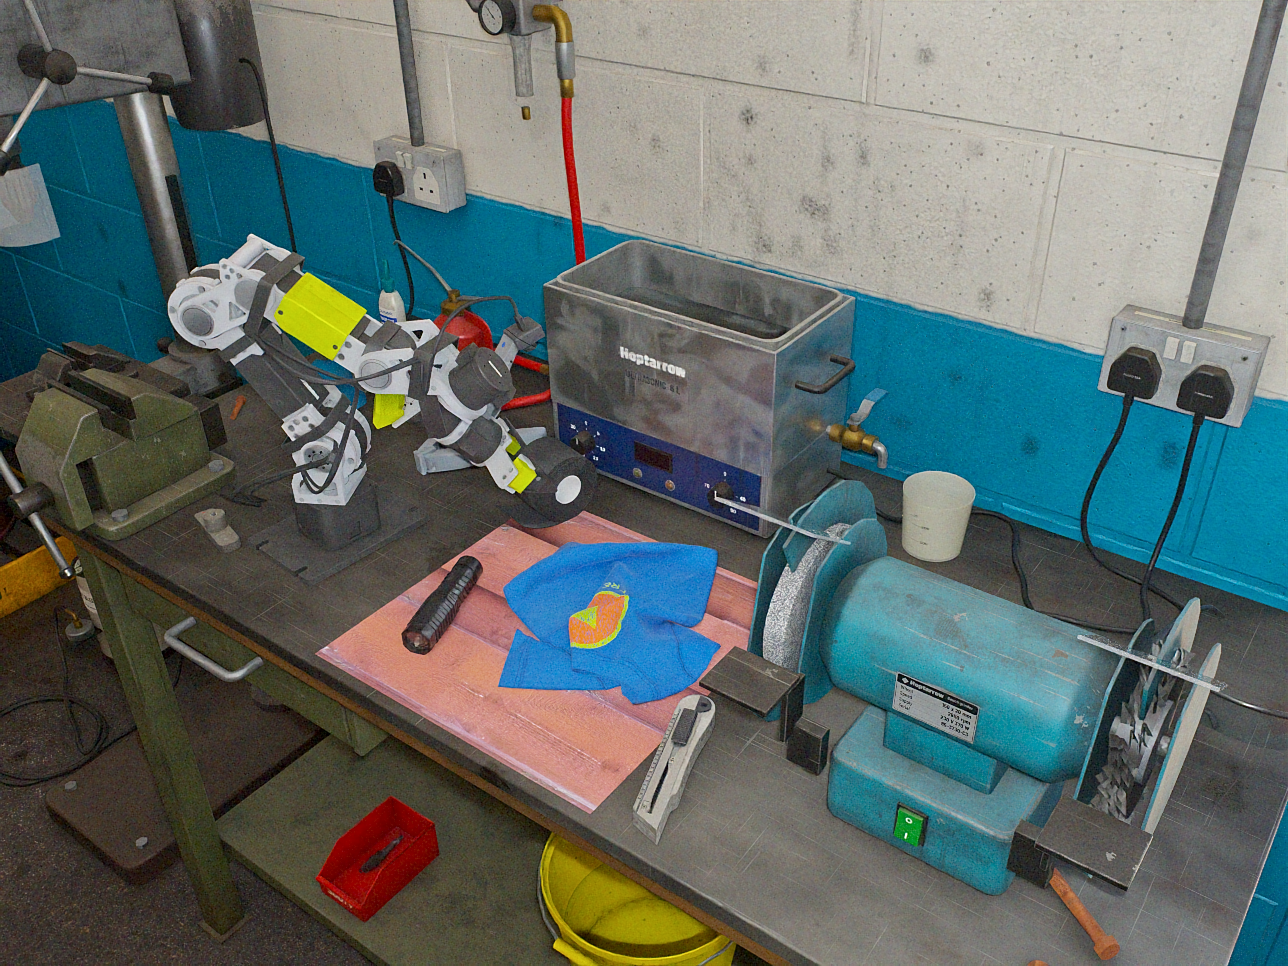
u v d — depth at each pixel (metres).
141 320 2.619
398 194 1.811
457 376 1.279
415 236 1.928
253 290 1.227
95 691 2.525
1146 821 0.850
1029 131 1.253
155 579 1.387
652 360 1.368
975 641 0.919
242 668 1.364
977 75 1.256
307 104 1.941
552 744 1.132
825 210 1.442
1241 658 1.221
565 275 1.434
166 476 1.489
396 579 1.358
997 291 1.353
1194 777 1.085
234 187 2.173
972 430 1.457
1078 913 0.949
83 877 2.113
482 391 1.274
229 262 1.219
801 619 1.005
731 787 1.084
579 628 1.230
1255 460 1.262
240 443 1.624
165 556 1.403
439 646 1.256
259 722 2.360
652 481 1.460
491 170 1.755
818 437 1.416
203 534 1.441
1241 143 1.106
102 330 2.754
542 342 1.858
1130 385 1.236
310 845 1.914
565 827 1.071
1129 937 0.944
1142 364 1.218
